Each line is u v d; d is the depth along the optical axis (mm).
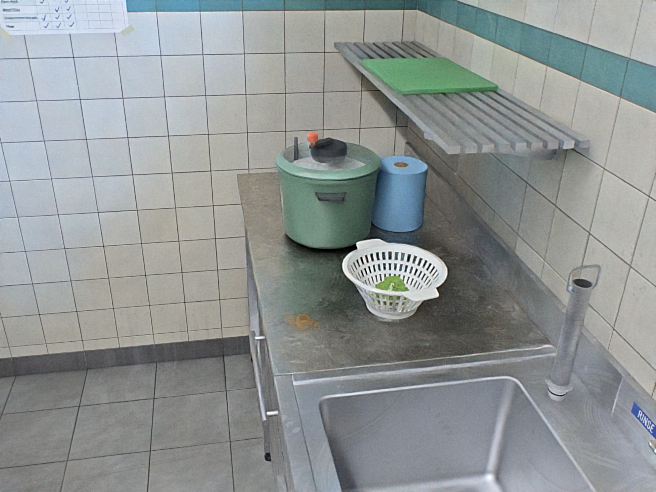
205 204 2600
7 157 2371
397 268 1743
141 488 2263
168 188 2541
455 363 1473
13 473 2313
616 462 1222
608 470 1204
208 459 2389
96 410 2613
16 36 2193
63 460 2373
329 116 2526
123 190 2510
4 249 2530
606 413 1343
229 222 2656
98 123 2376
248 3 2281
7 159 2374
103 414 2593
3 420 2552
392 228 2076
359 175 1826
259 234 2047
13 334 2708
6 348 2733
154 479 2301
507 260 1757
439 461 1523
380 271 1740
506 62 1729
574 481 1221
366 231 1978
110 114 2369
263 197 2314
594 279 1397
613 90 1286
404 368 1454
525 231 1690
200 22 2283
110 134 2402
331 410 1394
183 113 2417
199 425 2547
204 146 2489
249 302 2756
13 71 2241
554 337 1538
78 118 2354
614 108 1287
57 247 2568
